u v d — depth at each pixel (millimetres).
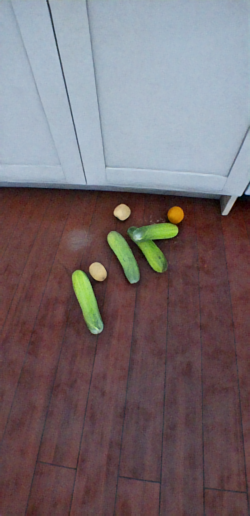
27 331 522
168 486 370
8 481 377
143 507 356
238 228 662
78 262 616
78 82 390
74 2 293
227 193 586
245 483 367
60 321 533
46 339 512
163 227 596
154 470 383
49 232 671
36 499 363
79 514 353
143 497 363
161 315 535
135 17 307
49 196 751
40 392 455
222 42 320
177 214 633
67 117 453
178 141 482
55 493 368
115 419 428
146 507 356
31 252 637
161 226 596
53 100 424
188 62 350
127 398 447
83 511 355
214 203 716
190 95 395
